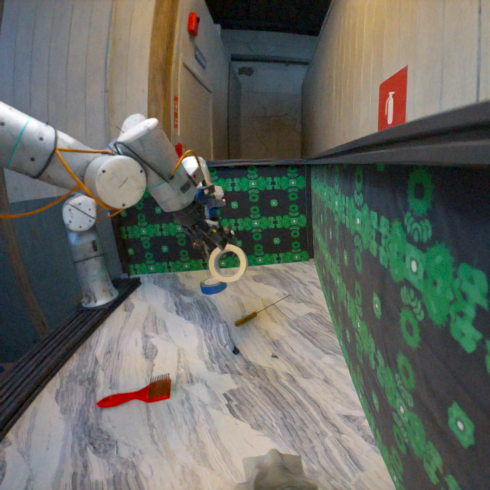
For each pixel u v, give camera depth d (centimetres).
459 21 49.8
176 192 45.5
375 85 99.5
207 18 154.9
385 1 83.8
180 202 47.1
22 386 26.8
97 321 61.3
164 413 41.4
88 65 78.8
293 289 108.2
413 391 26.1
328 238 77.7
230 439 40.5
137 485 25.0
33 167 22.4
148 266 105.2
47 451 20.8
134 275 102.3
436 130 13.9
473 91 49.9
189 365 57.5
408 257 25.2
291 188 127.3
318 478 36.3
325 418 49.8
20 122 18.6
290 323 84.0
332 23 174.1
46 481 16.3
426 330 22.6
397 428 32.0
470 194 16.0
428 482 23.5
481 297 15.5
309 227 134.4
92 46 76.5
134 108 99.8
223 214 116.5
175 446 35.1
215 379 55.1
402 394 29.3
